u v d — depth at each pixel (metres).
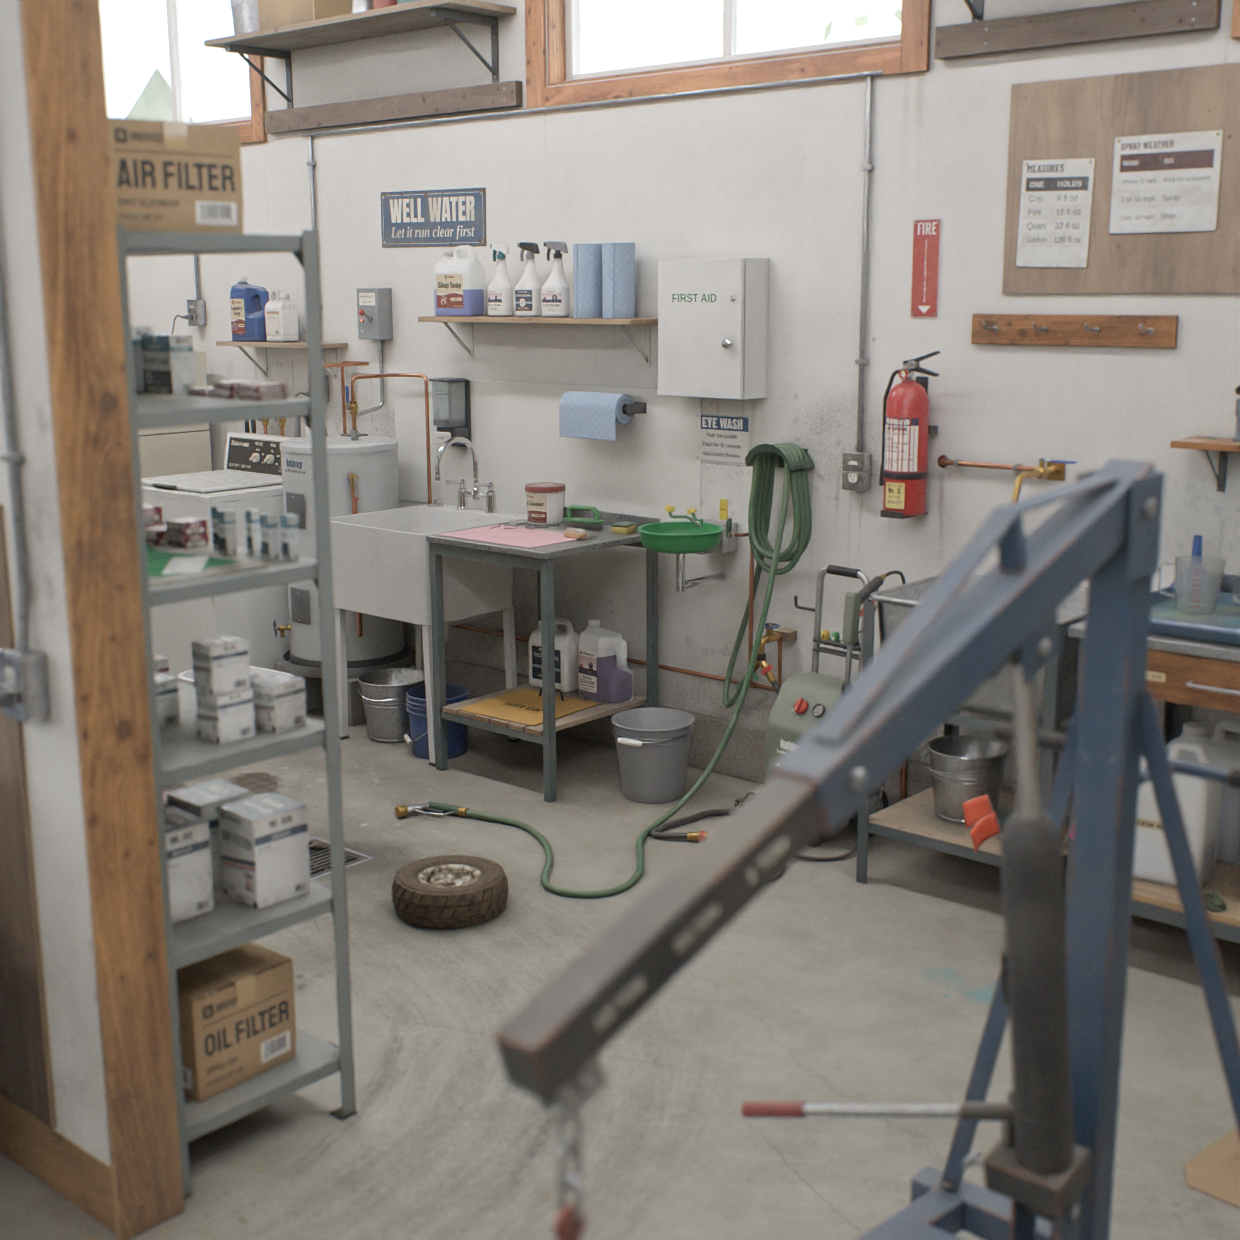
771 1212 2.989
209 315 7.351
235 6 6.415
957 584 1.851
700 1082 3.478
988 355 4.740
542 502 5.773
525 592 6.235
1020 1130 2.266
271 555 3.120
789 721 4.944
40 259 2.542
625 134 5.532
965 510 4.875
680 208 5.423
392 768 5.760
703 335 5.256
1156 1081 3.471
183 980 3.174
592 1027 1.421
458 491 6.184
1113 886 2.275
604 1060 3.579
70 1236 2.926
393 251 6.433
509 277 6.019
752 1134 3.264
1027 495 4.727
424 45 6.126
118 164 2.774
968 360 4.786
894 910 4.427
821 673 5.338
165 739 3.096
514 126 5.878
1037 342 4.608
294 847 3.217
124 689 2.752
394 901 4.383
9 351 2.671
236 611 6.469
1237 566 4.341
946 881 4.639
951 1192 2.744
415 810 5.234
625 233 5.604
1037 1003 2.166
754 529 5.289
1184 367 4.352
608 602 5.944
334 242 6.671
